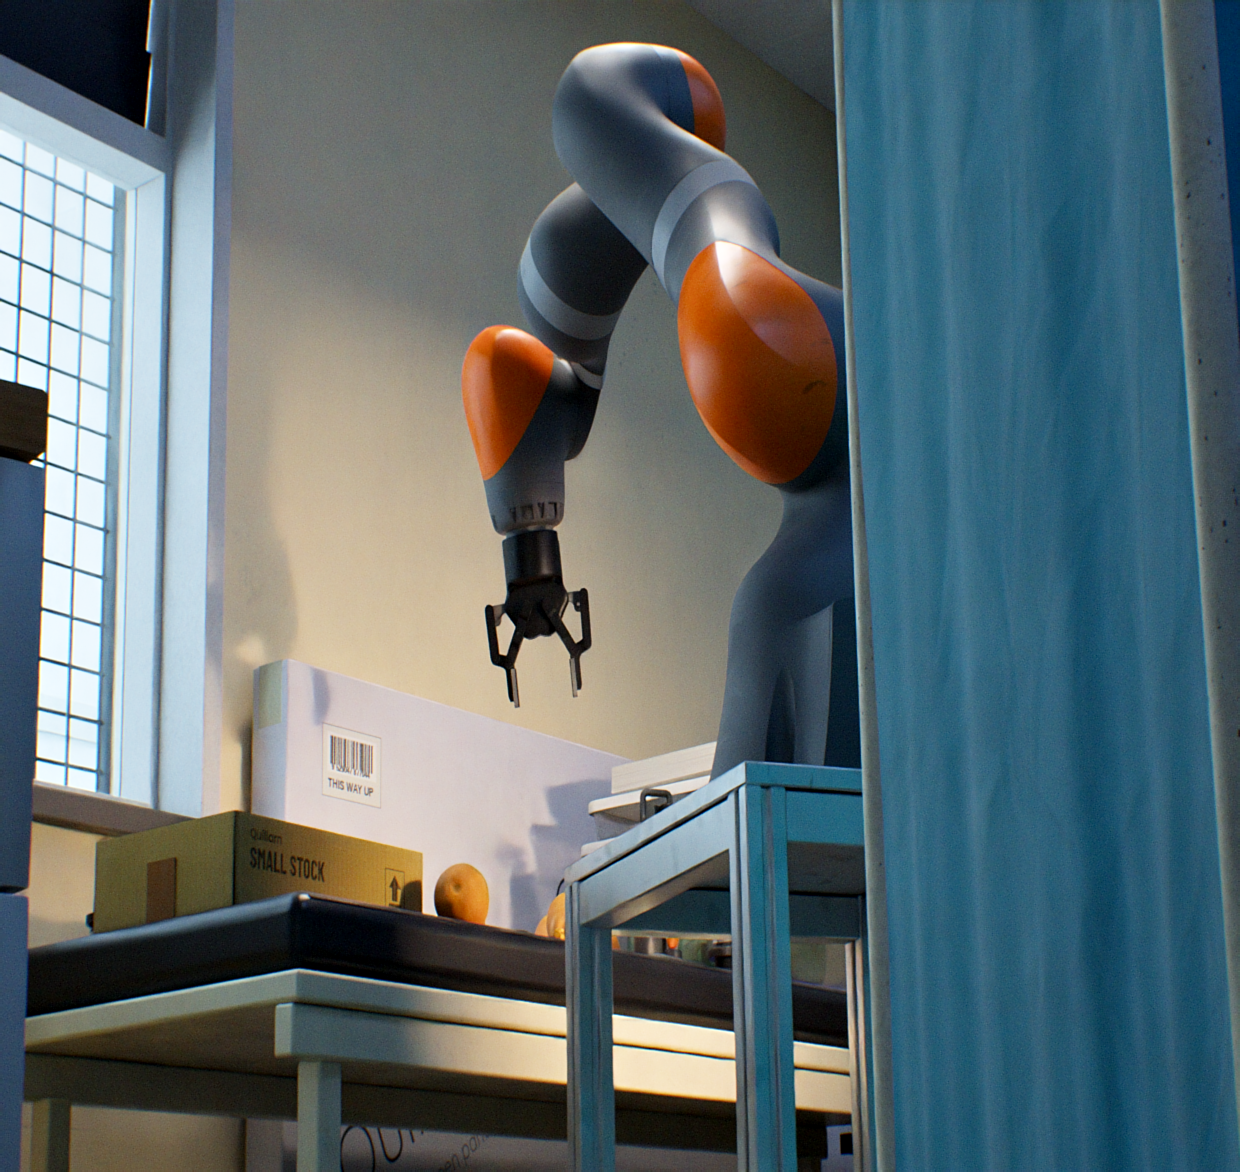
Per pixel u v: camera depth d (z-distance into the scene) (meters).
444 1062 2.449
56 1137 2.593
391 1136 3.146
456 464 3.602
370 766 3.212
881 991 1.457
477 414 2.813
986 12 1.231
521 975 2.576
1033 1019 1.132
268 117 3.358
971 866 1.278
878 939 1.463
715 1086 2.848
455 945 2.492
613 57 2.520
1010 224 1.185
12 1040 0.789
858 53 1.545
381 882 2.628
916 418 1.391
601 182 2.477
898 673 1.432
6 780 0.804
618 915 2.244
